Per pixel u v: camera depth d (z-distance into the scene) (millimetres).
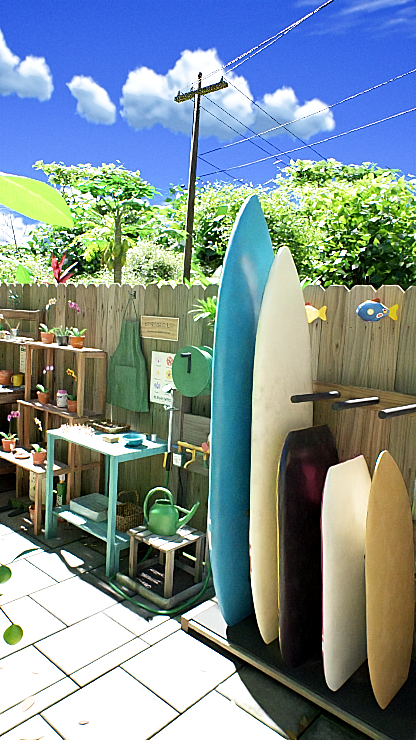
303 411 2542
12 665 2288
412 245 38763
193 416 3212
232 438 2434
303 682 2188
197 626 2557
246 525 2570
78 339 3830
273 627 2456
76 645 2450
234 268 2383
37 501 3564
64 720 2000
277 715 2091
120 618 2687
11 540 3500
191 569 3158
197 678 2276
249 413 2518
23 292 4681
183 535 2996
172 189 44582
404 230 39229
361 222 37408
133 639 2531
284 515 2208
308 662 2319
